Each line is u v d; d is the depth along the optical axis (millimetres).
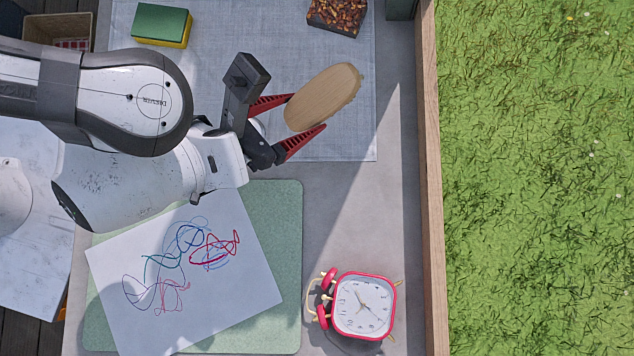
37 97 347
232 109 523
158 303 721
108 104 374
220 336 707
